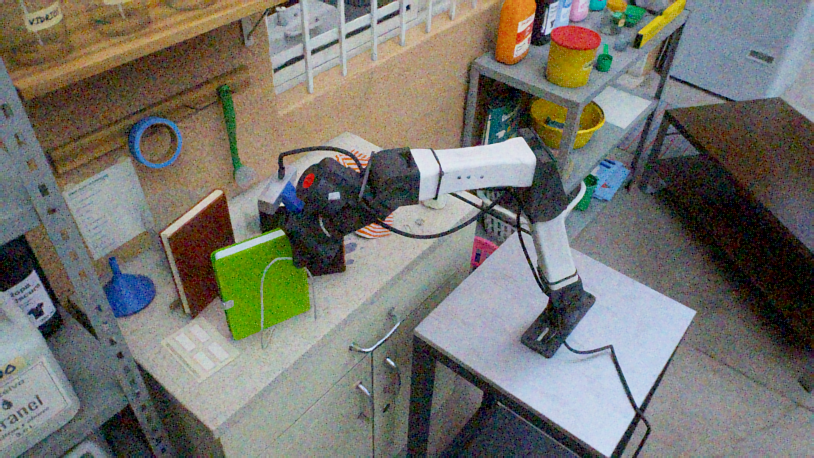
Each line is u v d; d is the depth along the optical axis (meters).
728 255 2.730
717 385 2.224
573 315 1.221
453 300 1.302
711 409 2.150
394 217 1.457
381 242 1.392
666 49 4.042
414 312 1.506
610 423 1.104
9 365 0.875
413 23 1.865
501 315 1.277
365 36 1.721
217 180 1.423
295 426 1.279
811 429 2.108
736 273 2.649
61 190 1.130
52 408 0.969
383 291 1.314
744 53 3.520
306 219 0.959
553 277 1.128
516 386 1.152
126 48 0.924
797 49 3.452
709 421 2.114
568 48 1.862
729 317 2.464
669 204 2.976
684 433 2.077
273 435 1.222
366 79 1.692
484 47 2.129
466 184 0.927
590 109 2.455
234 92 1.268
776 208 2.277
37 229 1.127
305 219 0.961
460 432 1.894
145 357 1.140
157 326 1.194
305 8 1.417
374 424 1.630
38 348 0.904
